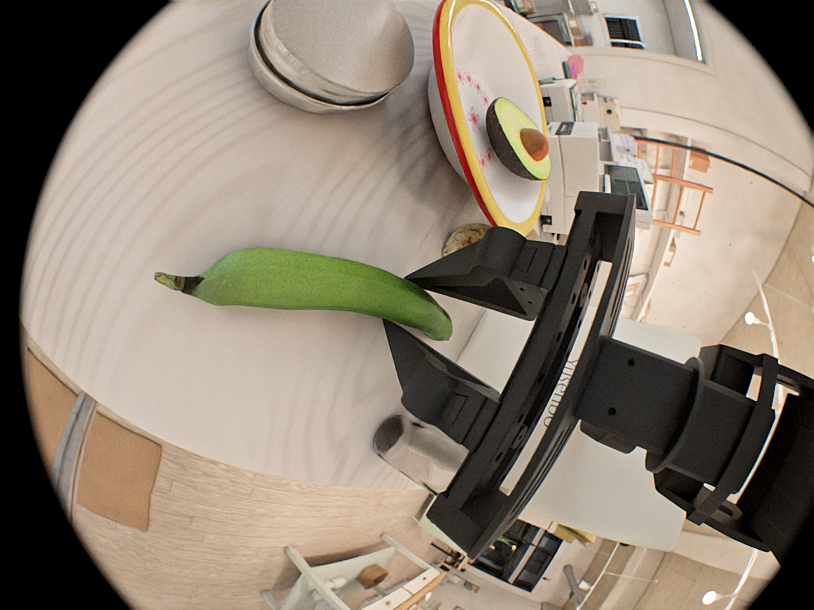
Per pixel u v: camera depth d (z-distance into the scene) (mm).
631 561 1809
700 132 744
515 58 136
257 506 837
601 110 924
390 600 923
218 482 668
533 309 105
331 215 103
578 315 91
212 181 54
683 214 1593
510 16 170
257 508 836
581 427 144
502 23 94
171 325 54
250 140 60
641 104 938
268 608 733
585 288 86
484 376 225
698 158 983
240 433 83
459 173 153
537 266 82
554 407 184
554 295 76
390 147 117
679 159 1222
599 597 2104
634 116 1056
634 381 57
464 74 135
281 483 970
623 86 909
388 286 110
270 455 97
